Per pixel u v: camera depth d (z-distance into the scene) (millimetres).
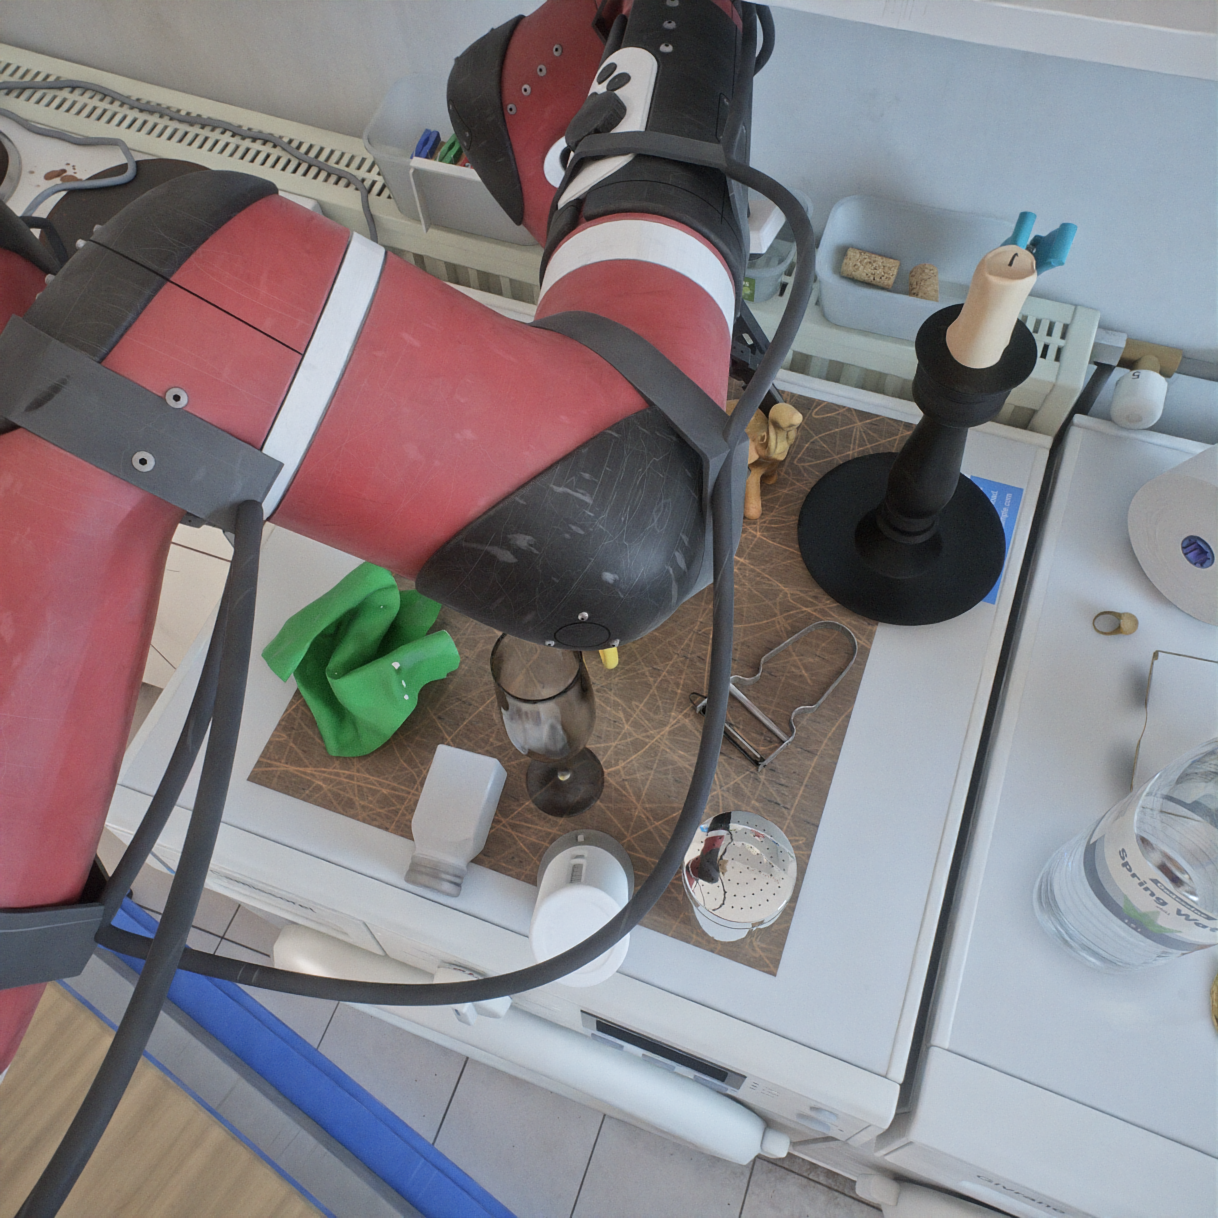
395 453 343
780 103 865
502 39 669
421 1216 1274
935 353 664
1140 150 799
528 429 356
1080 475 897
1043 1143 678
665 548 379
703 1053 717
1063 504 883
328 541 374
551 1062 851
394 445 342
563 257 462
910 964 727
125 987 1325
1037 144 821
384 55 968
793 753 795
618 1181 1431
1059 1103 687
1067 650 826
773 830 676
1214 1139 677
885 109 838
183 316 318
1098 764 784
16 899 342
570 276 448
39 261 559
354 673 773
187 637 1351
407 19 927
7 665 318
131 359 315
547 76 657
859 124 857
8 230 540
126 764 814
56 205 971
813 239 415
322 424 334
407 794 793
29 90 1080
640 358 401
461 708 822
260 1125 1250
